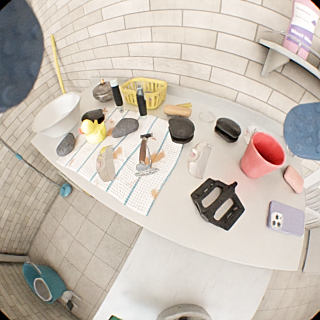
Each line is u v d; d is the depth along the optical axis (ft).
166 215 0.895
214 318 0.511
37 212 2.992
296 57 0.336
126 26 1.062
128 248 2.997
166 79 1.580
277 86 0.920
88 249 2.907
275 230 0.725
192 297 0.674
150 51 1.303
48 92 2.362
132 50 1.361
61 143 1.167
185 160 1.137
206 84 1.394
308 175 1.387
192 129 1.175
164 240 0.975
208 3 0.583
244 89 1.191
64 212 3.478
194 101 1.627
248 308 0.498
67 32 1.218
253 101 1.238
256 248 0.690
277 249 0.641
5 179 1.806
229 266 0.797
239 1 0.432
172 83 1.596
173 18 0.851
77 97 1.491
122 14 0.914
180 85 1.571
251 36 0.682
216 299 0.633
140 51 1.343
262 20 0.481
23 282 1.296
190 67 1.300
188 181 1.031
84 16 0.950
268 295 1.661
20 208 2.328
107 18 0.981
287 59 0.439
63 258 2.640
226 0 0.482
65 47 1.525
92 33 1.220
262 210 0.847
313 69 0.299
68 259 2.649
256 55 0.813
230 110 1.465
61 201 3.681
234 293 0.636
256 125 1.385
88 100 1.802
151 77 1.643
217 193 0.964
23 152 2.246
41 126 1.336
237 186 0.982
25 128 2.122
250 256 0.665
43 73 1.955
